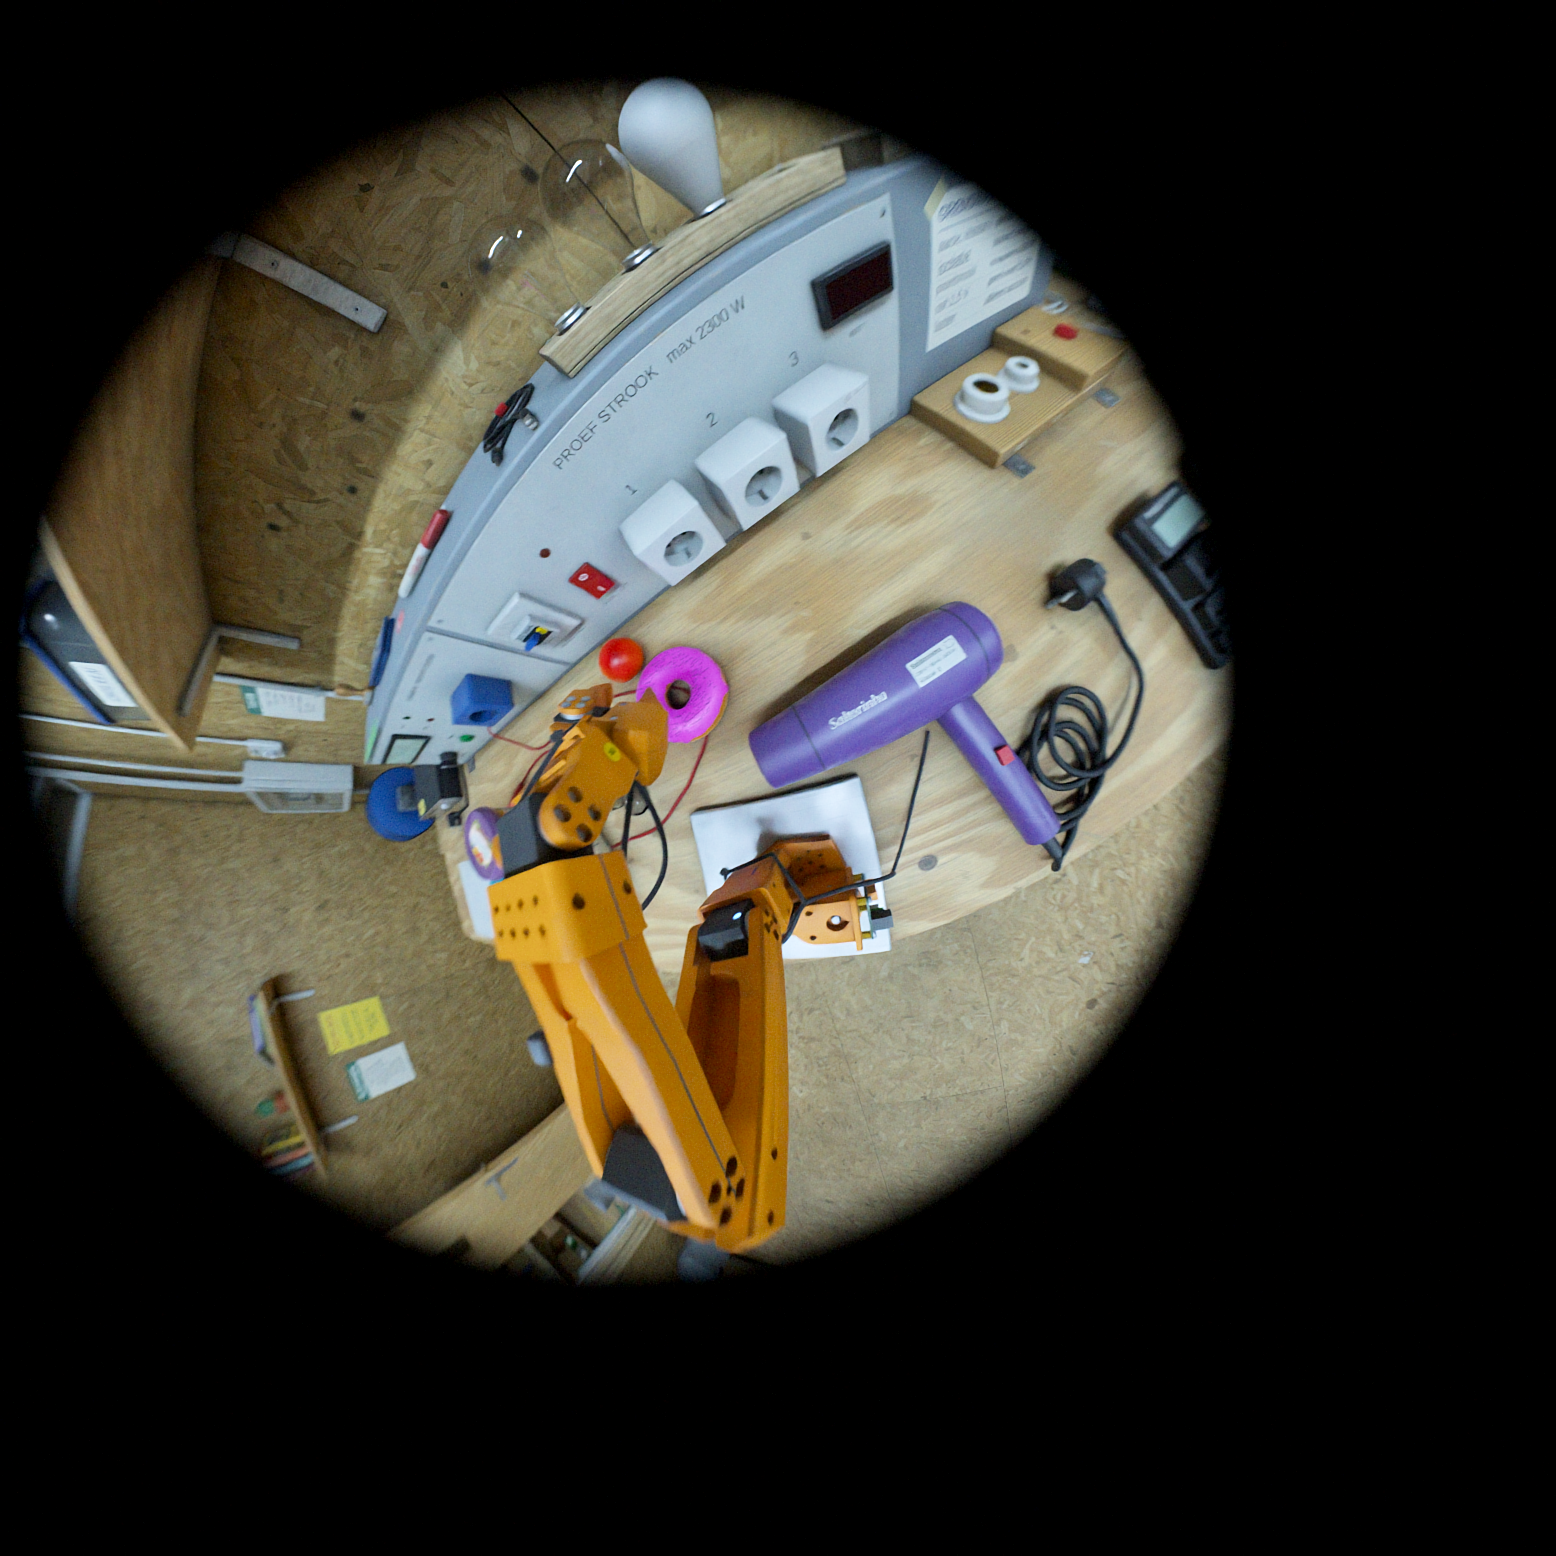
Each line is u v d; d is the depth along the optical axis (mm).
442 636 284
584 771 107
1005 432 105
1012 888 99
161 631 123
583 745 116
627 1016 52
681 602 348
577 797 100
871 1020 517
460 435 260
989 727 117
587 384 137
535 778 123
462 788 657
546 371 193
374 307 103
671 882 296
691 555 256
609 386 140
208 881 450
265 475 167
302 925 685
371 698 449
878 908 130
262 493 179
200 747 389
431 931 1126
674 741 296
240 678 338
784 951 196
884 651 164
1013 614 132
